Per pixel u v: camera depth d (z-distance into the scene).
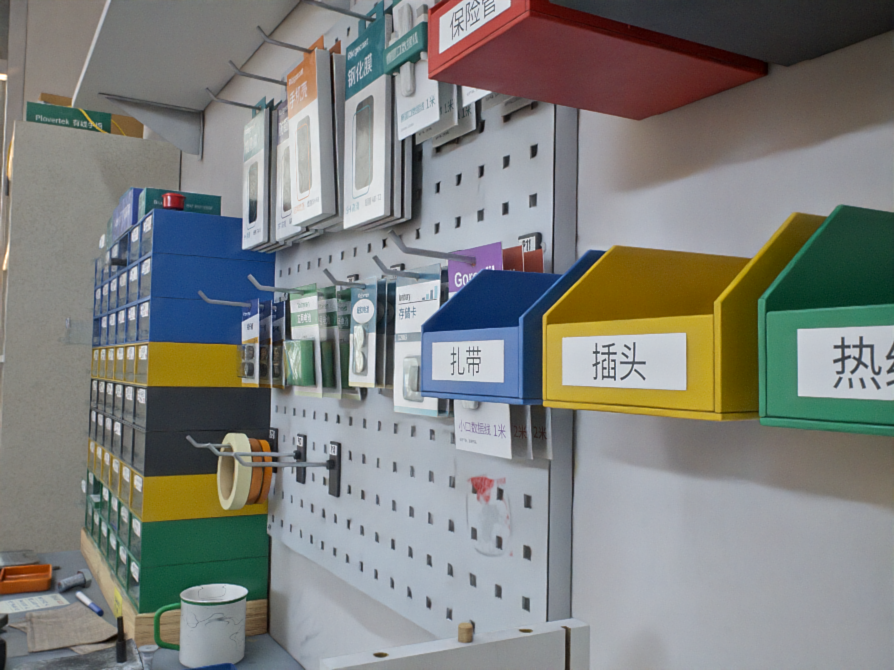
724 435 0.487
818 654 0.428
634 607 0.547
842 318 0.235
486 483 0.667
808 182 0.444
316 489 1.000
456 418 0.628
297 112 0.910
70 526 1.763
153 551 1.131
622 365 0.314
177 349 1.154
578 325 0.338
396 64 0.713
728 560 0.481
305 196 0.896
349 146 0.838
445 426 0.730
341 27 0.989
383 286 0.788
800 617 0.438
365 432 0.880
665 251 0.394
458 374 0.422
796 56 0.430
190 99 1.645
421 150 0.794
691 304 0.402
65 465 1.761
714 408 0.276
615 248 0.379
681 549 0.513
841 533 0.419
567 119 0.614
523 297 0.492
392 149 0.775
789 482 0.447
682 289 0.399
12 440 1.713
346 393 0.908
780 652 0.448
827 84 0.436
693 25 0.391
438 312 0.463
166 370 1.146
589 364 0.331
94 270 1.800
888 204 0.404
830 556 0.424
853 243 0.281
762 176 0.471
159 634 1.072
